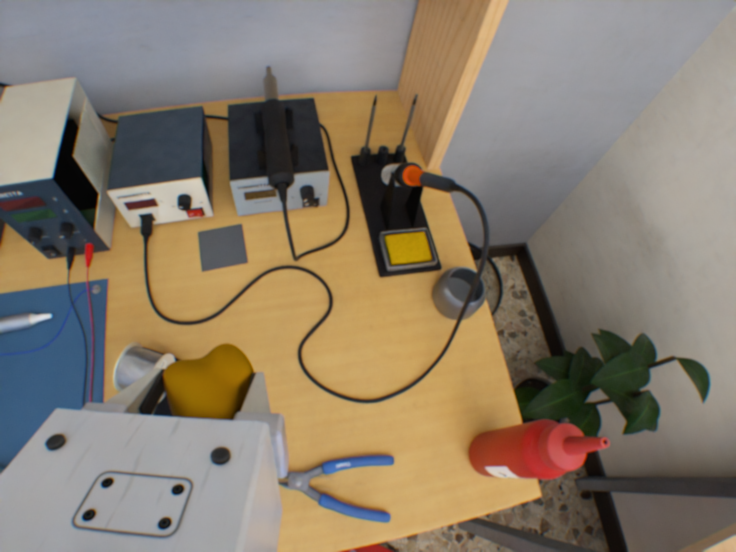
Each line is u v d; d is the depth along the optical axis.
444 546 1.030
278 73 0.604
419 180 0.413
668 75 0.722
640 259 0.897
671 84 0.734
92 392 0.408
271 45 0.555
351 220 0.537
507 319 1.340
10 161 0.349
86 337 0.432
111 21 0.464
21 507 0.089
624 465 1.001
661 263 0.837
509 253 1.424
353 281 0.501
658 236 0.835
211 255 0.493
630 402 0.723
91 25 0.461
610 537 1.047
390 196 0.484
